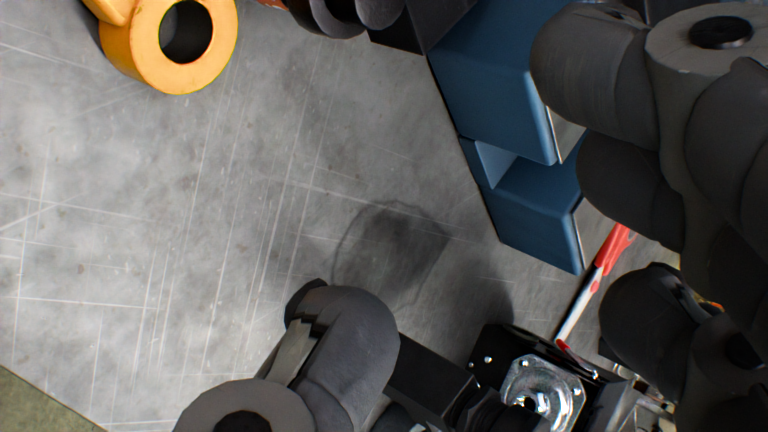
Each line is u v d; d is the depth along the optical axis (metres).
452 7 0.297
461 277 0.442
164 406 0.295
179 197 0.266
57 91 0.215
